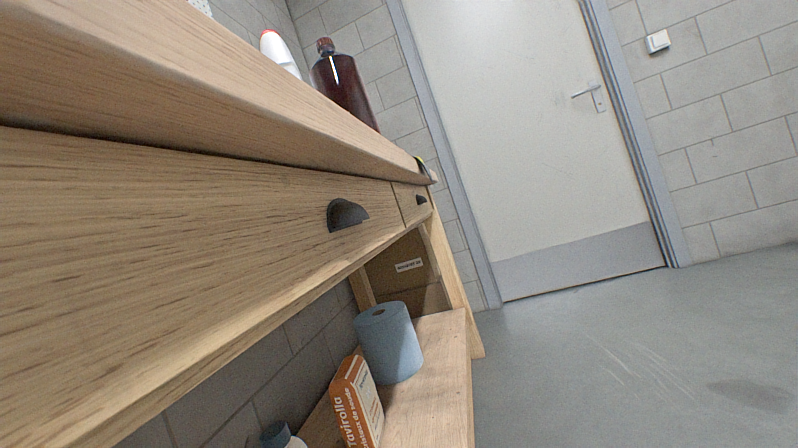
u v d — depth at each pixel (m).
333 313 1.279
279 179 0.262
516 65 1.665
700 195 1.463
